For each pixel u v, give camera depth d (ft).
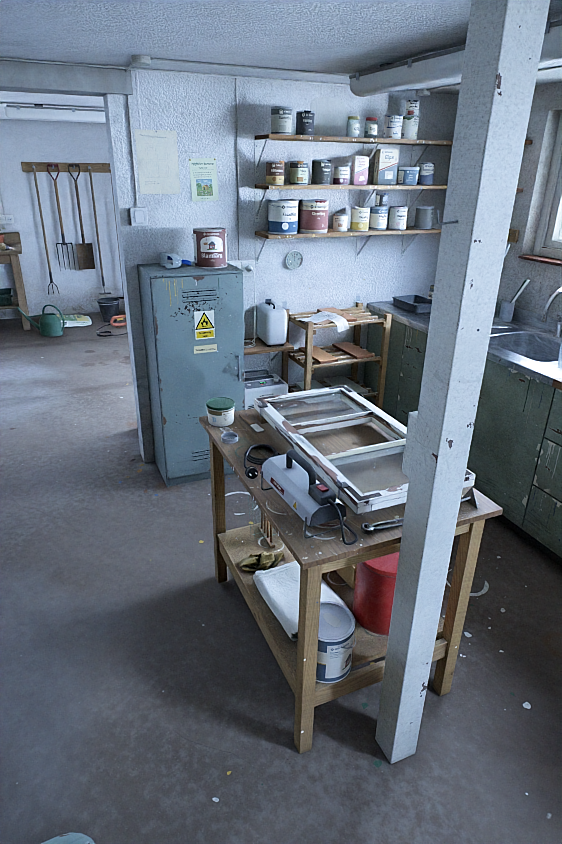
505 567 8.603
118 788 5.482
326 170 9.969
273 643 6.194
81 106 14.472
